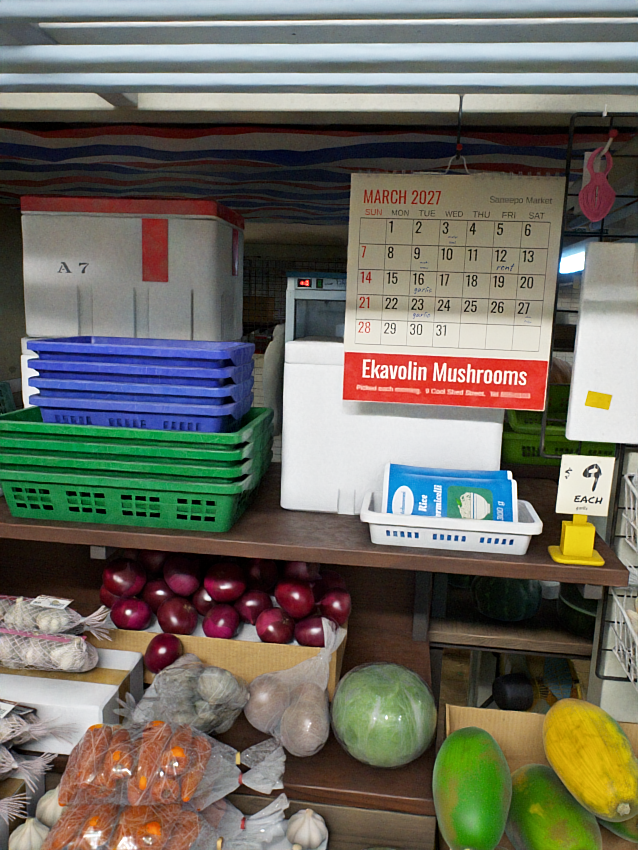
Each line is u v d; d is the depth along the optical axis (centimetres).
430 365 104.1
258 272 623.9
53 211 127.6
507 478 110.1
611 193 93.4
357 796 100.1
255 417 126.6
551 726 95.5
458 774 91.7
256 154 125.4
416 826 99.6
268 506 119.7
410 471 111.0
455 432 112.1
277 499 124.1
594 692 116.0
